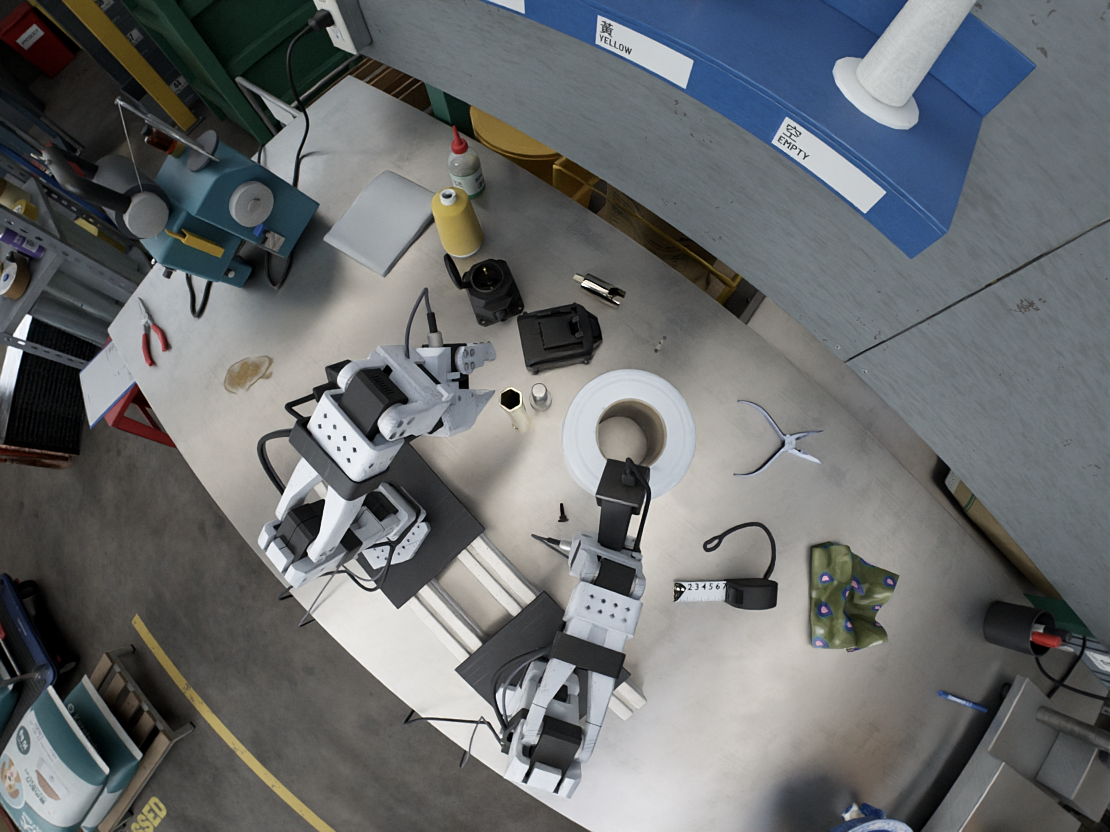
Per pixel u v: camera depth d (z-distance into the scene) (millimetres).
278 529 295
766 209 440
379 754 1228
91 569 1318
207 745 1193
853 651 541
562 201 681
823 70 197
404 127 719
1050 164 185
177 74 1633
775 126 207
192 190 459
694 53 200
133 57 1280
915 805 474
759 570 570
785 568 570
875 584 541
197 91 1550
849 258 407
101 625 1269
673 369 626
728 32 201
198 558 1353
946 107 198
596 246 665
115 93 1925
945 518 580
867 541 575
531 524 583
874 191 194
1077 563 400
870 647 541
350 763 1215
